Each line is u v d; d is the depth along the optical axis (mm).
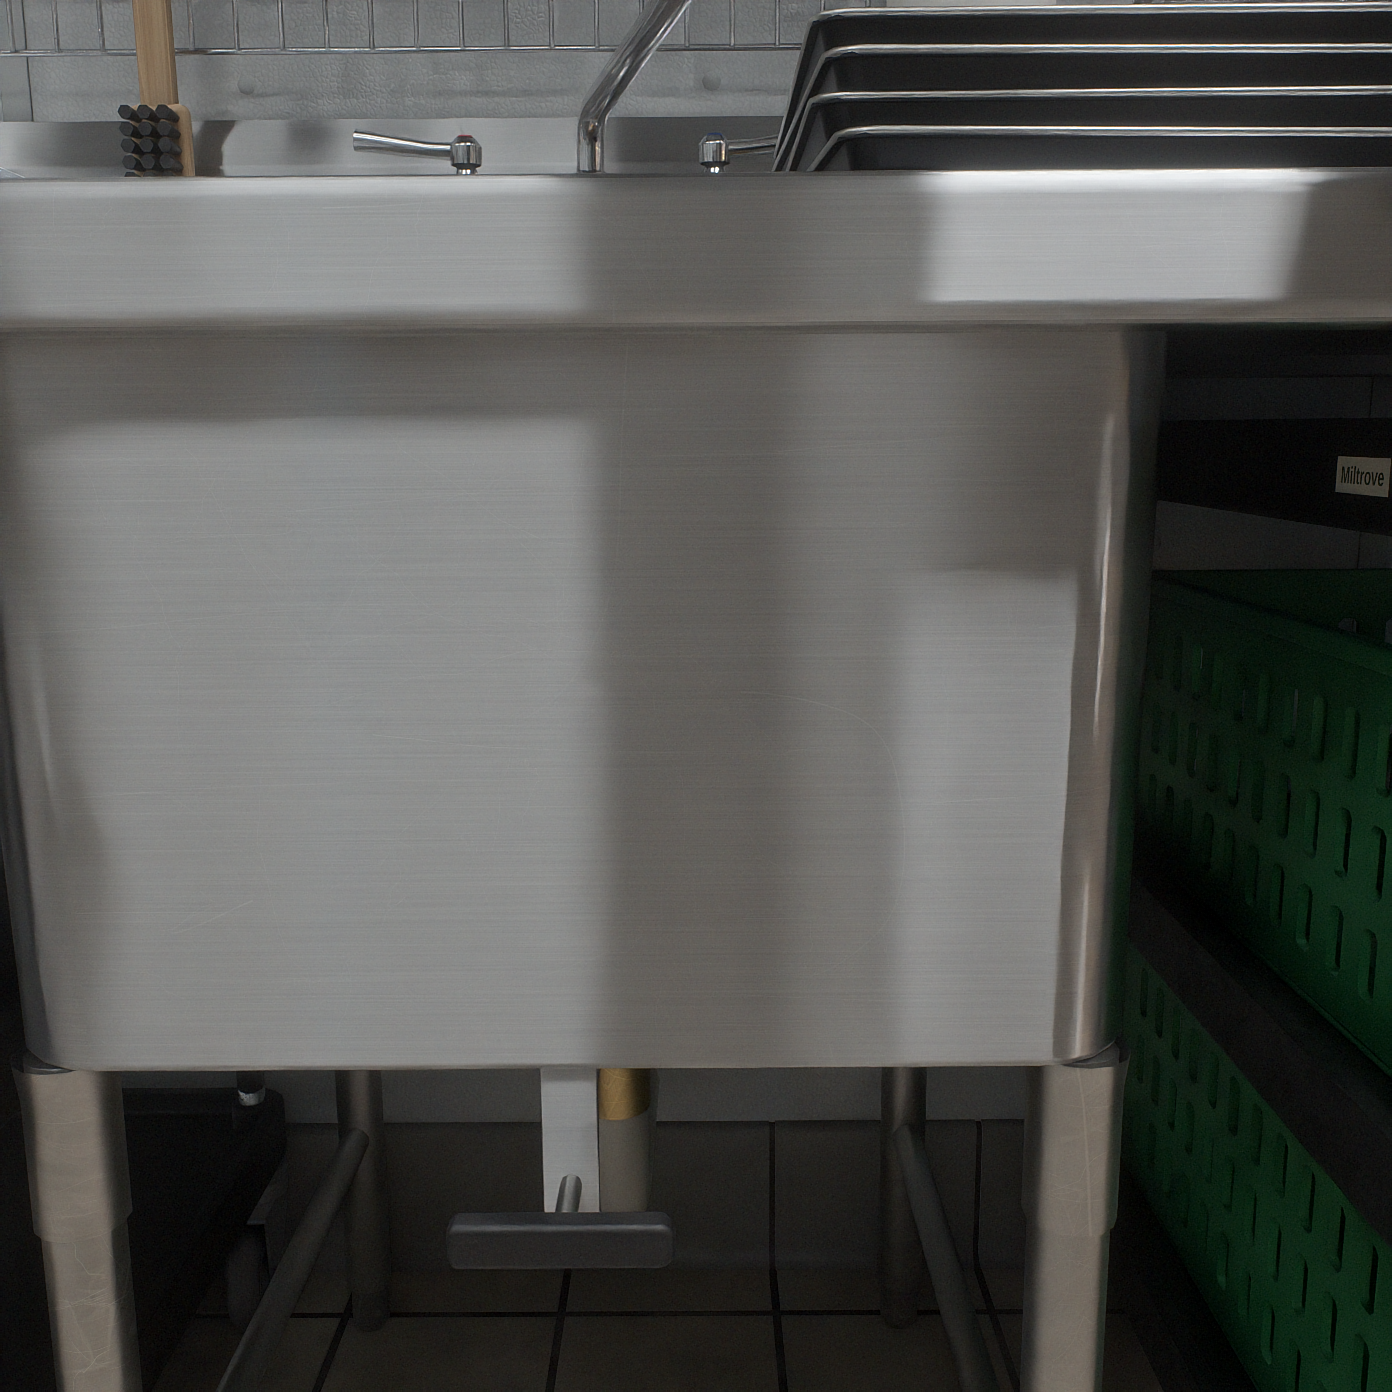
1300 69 604
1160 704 1120
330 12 1208
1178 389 1265
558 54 1214
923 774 633
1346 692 810
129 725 630
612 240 552
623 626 620
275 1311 1004
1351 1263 804
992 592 617
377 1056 661
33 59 1215
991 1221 1406
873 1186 1399
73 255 553
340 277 554
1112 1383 1234
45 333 566
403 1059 661
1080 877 645
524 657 623
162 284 555
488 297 556
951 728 629
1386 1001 768
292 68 1216
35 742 633
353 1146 1234
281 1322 1001
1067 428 603
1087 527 612
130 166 1118
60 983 656
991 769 633
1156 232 551
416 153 1114
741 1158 1394
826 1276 1392
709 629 620
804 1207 1404
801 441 604
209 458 606
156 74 1132
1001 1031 658
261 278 555
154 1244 1124
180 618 620
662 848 640
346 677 625
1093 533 613
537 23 1209
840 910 646
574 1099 676
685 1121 1398
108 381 600
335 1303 1355
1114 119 609
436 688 626
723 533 612
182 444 605
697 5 1206
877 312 558
